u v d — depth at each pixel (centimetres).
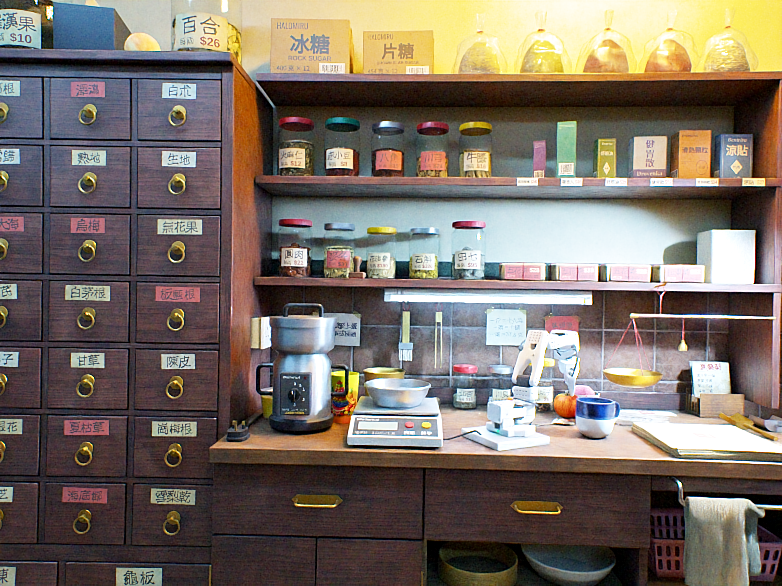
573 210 179.0
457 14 179.8
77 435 143.7
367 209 181.2
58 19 149.0
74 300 143.5
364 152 181.1
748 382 166.6
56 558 144.4
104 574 143.7
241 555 129.3
